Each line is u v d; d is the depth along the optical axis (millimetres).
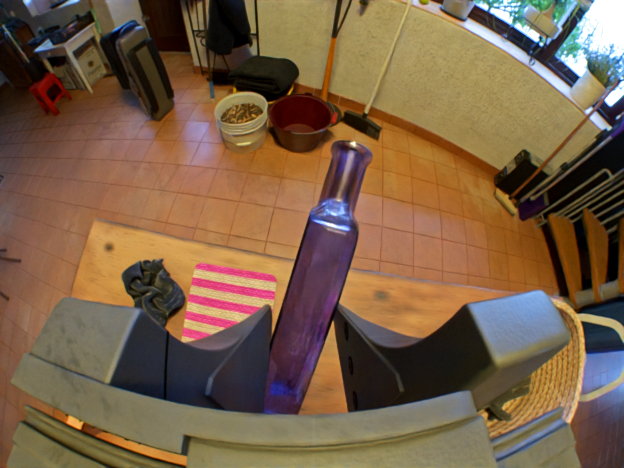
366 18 1083
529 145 1285
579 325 327
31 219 1236
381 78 1331
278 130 1398
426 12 911
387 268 1354
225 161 1515
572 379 312
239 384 69
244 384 74
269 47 1476
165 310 436
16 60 1366
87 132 1567
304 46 1402
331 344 465
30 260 1129
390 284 515
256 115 1405
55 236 1222
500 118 1260
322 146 1614
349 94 1666
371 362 68
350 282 511
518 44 968
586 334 1091
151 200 1382
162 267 454
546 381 379
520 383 405
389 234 1426
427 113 1537
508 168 1480
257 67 1449
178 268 490
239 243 1336
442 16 891
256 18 1244
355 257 1363
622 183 831
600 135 828
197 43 1541
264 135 1540
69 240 1228
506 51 867
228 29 1138
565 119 954
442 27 947
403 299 506
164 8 1517
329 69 1343
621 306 882
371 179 1550
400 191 1540
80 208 1317
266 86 1454
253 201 1429
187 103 1705
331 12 1113
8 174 1357
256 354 94
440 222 1492
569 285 1208
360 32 1185
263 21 1279
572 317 337
